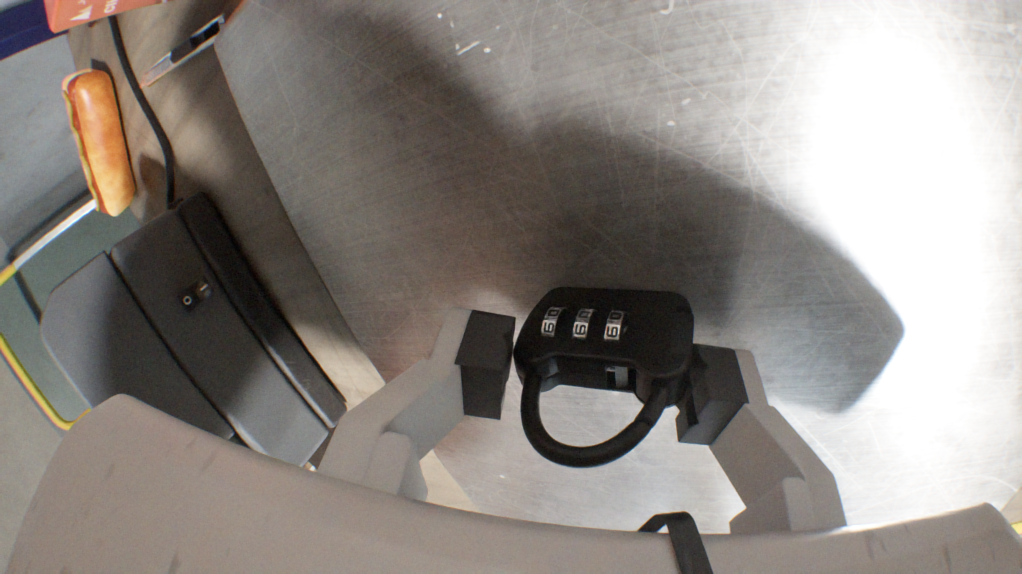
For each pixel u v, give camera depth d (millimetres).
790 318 88
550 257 105
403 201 111
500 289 118
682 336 84
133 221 925
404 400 66
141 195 281
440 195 105
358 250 131
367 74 90
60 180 499
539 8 69
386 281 135
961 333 68
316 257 142
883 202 63
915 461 95
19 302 556
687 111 71
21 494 469
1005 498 83
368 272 135
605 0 64
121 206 257
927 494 100
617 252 97
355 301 149
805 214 73
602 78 74
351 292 146
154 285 182
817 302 83
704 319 98
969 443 81
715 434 82
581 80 75
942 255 62
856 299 78
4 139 232
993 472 81
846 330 83
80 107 172
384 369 170
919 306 71
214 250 221
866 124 57
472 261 115
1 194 312
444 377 71
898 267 69
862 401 92
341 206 121
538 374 87
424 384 69
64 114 338
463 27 76
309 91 99
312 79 96
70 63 258
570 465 68
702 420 79
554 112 82
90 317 143
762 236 80
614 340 87
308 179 120
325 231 132
